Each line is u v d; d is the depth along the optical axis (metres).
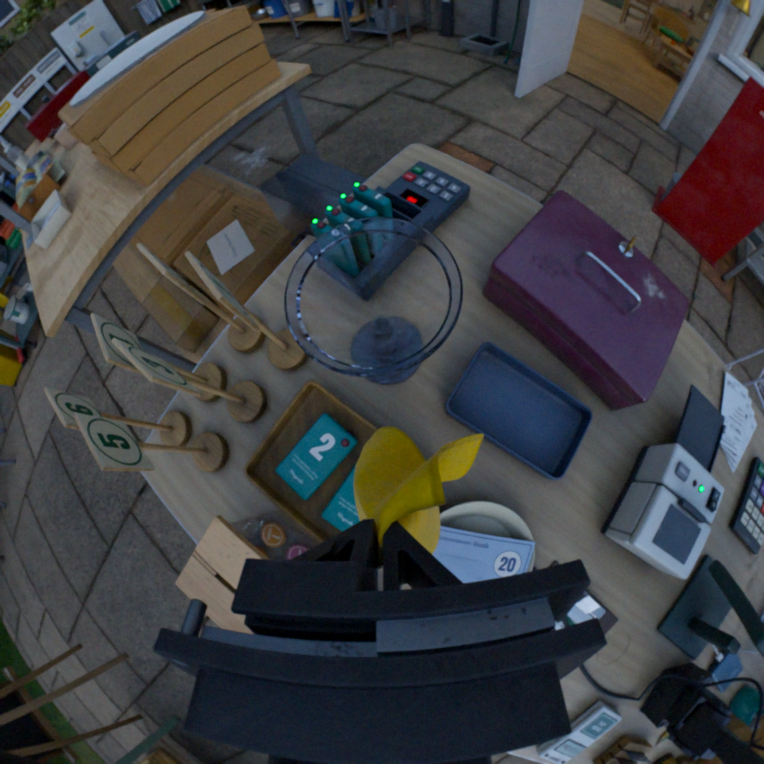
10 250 1.130
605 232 0.353
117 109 0.273
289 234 0.927
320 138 1.540
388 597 0.066
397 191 0.456
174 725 0.853
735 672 0.189
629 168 1.308
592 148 1.358
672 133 1.342
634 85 1.523
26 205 0.434
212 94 0.379
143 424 0.366
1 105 0.853
